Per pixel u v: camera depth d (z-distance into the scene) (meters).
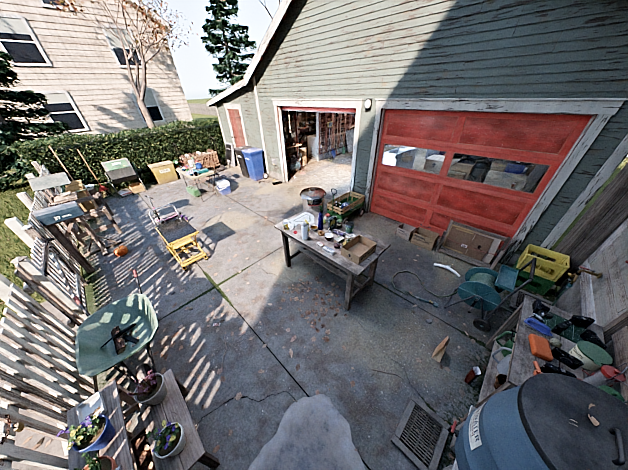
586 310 2.104
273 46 4.741
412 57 3.082
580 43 2.105
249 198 5.847
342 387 2.095
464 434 1.298
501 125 2.830
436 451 1.675
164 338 2.588
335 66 3.940
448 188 3.605
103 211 4.279
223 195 6.086
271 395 2.063
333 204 4.583
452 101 2.961
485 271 2.562
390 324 2.623
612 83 2.078
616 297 1.850
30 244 2.897
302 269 3.479
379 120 3.781
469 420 1.328
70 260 3.458
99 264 3.784
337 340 2.484
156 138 6.983
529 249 2.986
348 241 2.656
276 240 4.174
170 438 1.337
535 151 2.710
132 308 2.441
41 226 3.169
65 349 2.045
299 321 2.706
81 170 5.991
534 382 1.012
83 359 1.877
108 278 3.482
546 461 0.819
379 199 4.661
